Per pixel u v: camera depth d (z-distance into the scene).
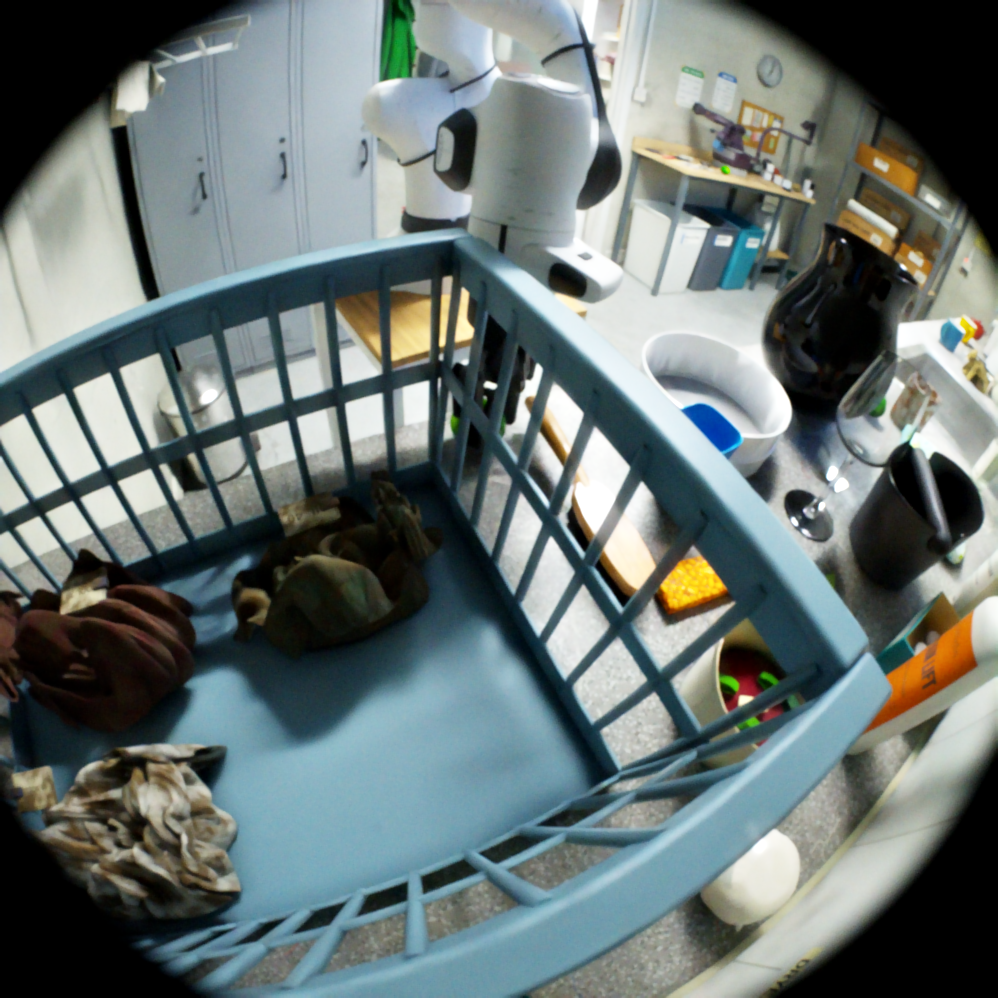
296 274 0.296
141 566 0.384
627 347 2.348
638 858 0.109
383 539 0.372
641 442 0.230
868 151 2.114
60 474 0.286
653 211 2.494
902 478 0.481
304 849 0.281
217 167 1.260
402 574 0.371
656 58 1.858
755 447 0.507
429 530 0.407
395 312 0.779
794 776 0.122
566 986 0.229
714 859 0.107
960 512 0.406
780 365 0.589
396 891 0.274
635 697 0.279
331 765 0.325
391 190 2.058
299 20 0.949
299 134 1.317
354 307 0.785
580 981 0.232
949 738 0.290
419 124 0.580
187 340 0.289
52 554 0.401
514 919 0.100
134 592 0.297
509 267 0.304
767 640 0.187
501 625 0.411
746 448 0.506
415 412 1.916
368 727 0.348
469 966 0.087
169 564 0.402
